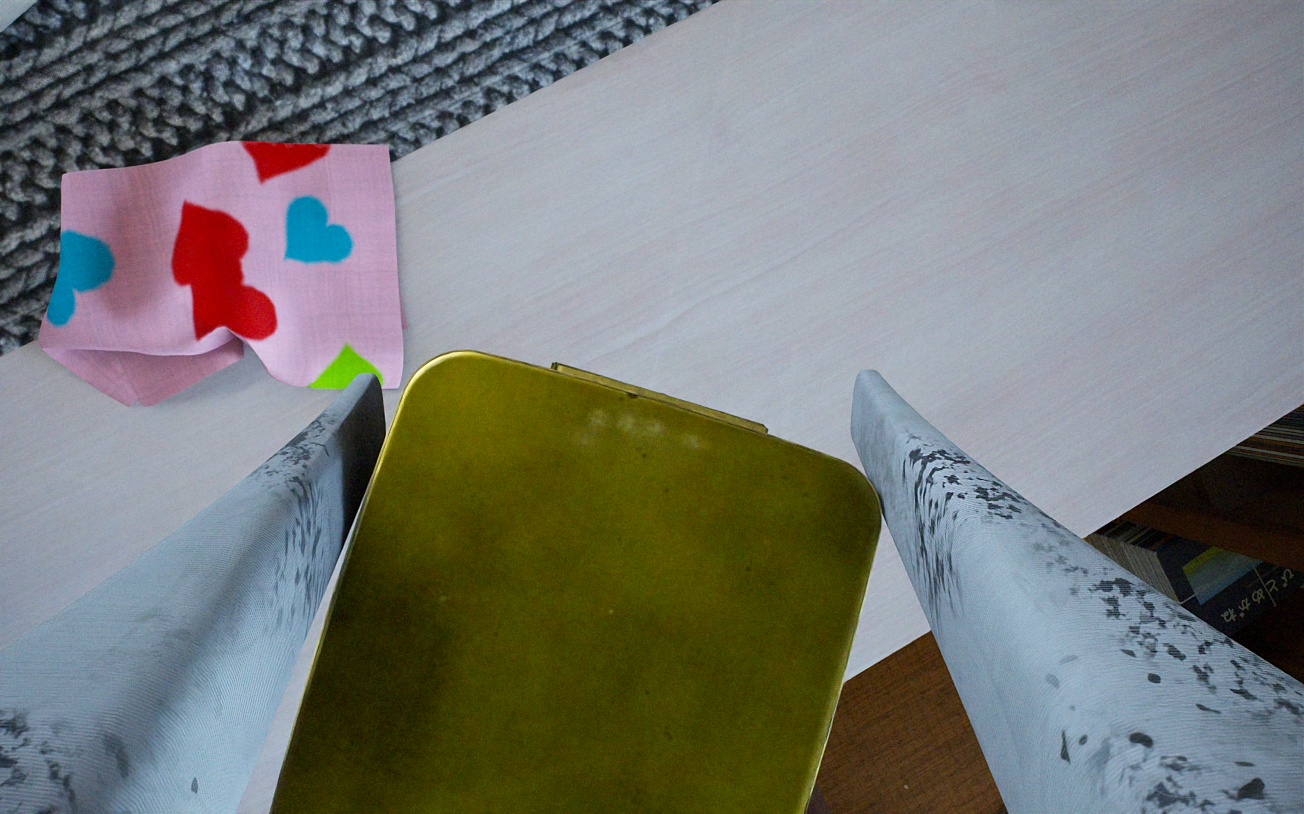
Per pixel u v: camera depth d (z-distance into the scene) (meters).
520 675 0.138
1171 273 0.494
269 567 0.109
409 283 0.429
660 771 0.139
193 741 0.088
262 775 0.432
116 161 0.405
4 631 0.410
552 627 0.138
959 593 0.111
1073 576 0.102
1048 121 0.477
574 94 0.436
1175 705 0.083
